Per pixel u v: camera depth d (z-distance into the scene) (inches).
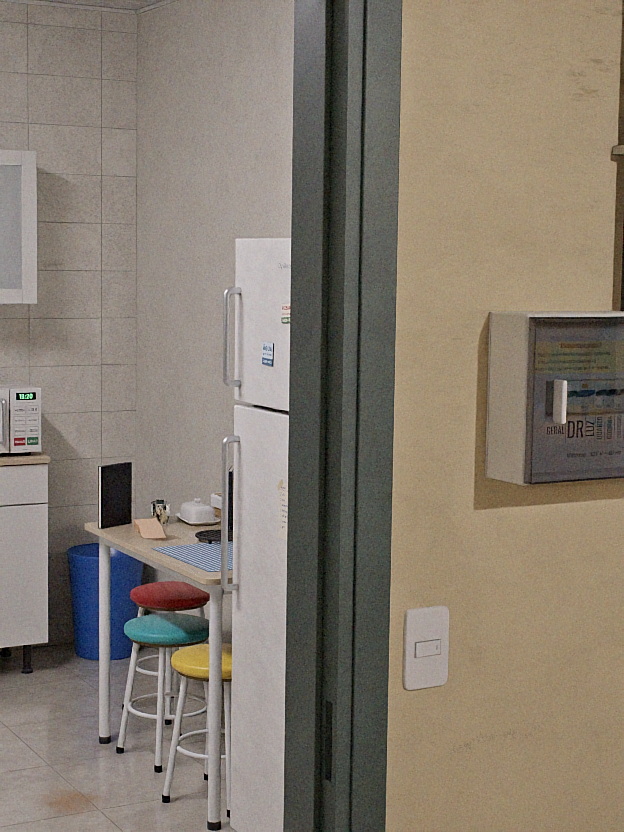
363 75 79.41
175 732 181.95
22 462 230.54
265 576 157.65
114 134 251.19
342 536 81.63
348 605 82.25
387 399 81.85
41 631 235.22
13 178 240.73
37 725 211.57
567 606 89.83
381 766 84.02
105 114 250.09
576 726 91.09
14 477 230.65
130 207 253.83
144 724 212.78
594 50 86.77
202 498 235.58
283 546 153.85
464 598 86.10
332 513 82.21
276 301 153.19
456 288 83.75
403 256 81.87
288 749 87.79
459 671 86.43
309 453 84.23
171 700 224.40
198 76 231.09
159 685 193.61
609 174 88.18
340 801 83.25
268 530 156.65
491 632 87.27
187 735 186.66
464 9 82.21
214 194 227.69
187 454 239.94
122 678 235.63
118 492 200.30
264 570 157.80
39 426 232.78
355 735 82.98
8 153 230.09
